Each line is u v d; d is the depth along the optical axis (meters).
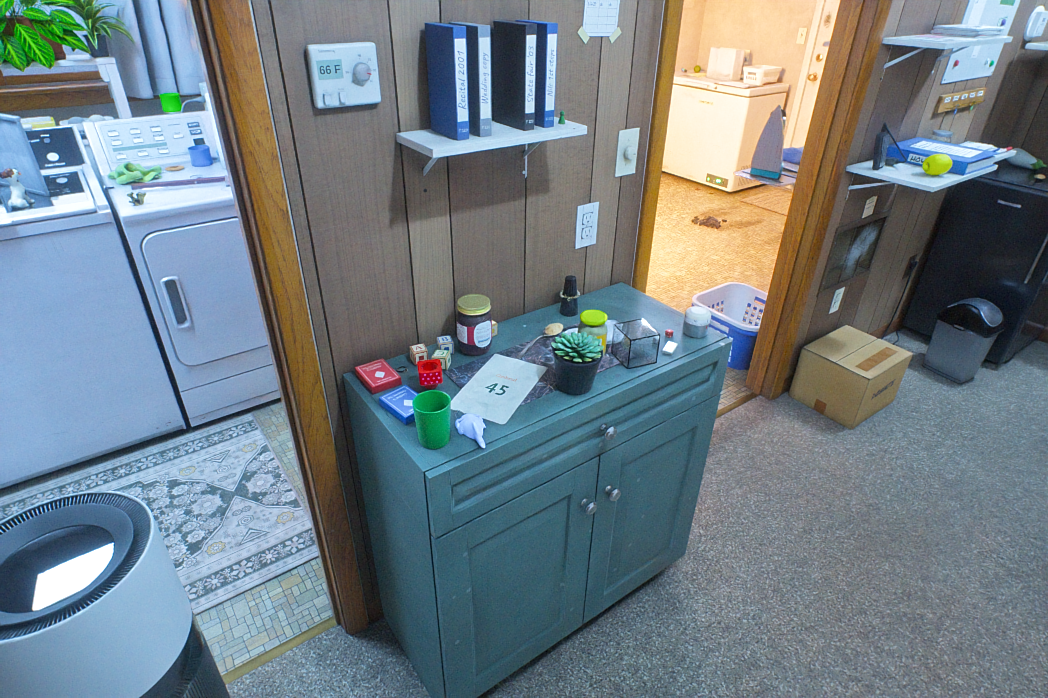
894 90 2.211
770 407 2.682
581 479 1.371
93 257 2.016
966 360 2.794
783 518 2.135
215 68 0.991
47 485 2.208
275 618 1.779
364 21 1.065
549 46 1.165
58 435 2.188
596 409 1.289
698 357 1.441
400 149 1.207
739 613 1.815
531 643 1.570
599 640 1.735
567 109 1.399
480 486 1.175
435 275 1.383
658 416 1.450
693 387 1.503
